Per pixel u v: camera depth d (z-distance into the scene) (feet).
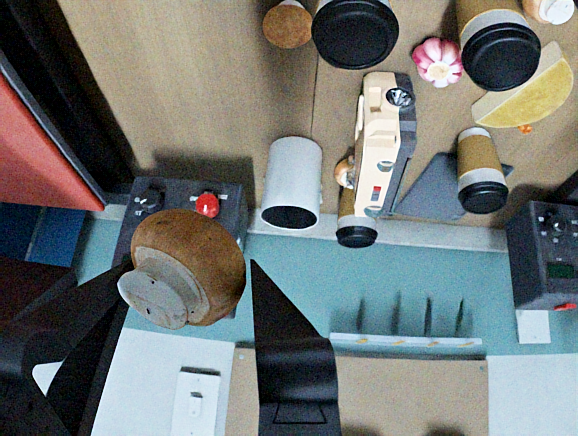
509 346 2.251
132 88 1.598
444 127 1.682
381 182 1.483
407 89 1.324
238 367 2.132
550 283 1.648
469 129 1.649
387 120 1.291
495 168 1.515
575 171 1.846
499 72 0.931
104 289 0.442
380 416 2.032
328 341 0.324
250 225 2.503
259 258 2.467
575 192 1.853
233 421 2.003
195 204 1.716
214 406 2.045
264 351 0.311
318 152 1.860
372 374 2.133
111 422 2.002
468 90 1.458
